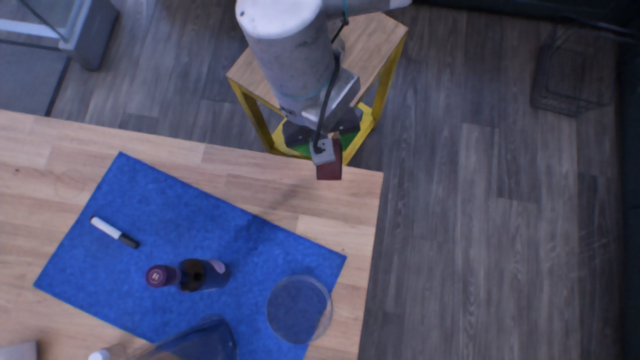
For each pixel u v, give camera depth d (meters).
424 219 1.732
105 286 0.842
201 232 0.869
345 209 0.881
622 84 1.868
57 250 0.863
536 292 1.646
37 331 0.824
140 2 2.050
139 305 0.831
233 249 0.858
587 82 1.891
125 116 1.883
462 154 1.807
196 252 0.858
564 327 1.609
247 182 0.901
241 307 0.826
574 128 1.831
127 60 1.962
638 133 1.644
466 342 1.600
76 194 0.900
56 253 0.862
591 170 1.778
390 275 1.673
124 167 0.911
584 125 1.835
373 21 1.116
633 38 1.774
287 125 0.630
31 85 1.926
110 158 0.921
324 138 0.575
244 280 0.840
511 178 1.774
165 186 0.897
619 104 1.859
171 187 0.896
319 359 0.801
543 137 1.822
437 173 1.786
